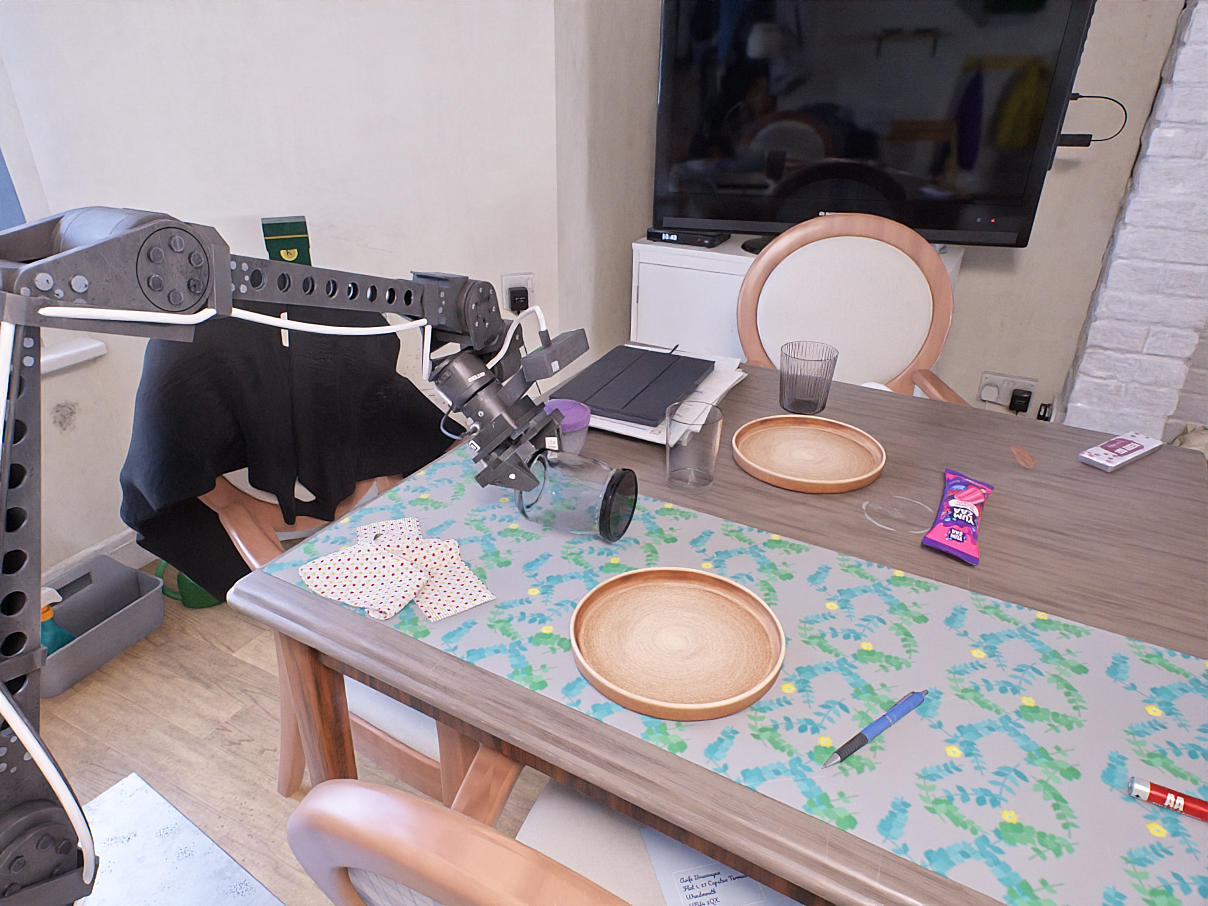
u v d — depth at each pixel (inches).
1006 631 31.51
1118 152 84.08
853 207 78.82
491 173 79.71
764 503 40.02
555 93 78.14
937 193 76.64
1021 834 23.67
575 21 78.40
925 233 78.28
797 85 75.44
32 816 21.03
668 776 25.45
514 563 35.45
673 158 80.92
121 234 19.59
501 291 85.07
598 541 36.97
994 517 38.89
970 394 100.56
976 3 69.54
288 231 73.37
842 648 30.62
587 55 81.62
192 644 75.31
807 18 72.92
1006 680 29.17
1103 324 80.43
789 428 46.87
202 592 79.07
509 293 83.30
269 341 48.63
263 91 71.37
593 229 90.77
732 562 35.52
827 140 76.87
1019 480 42.05
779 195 80.06
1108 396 82.98
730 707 27.18
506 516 38.87
